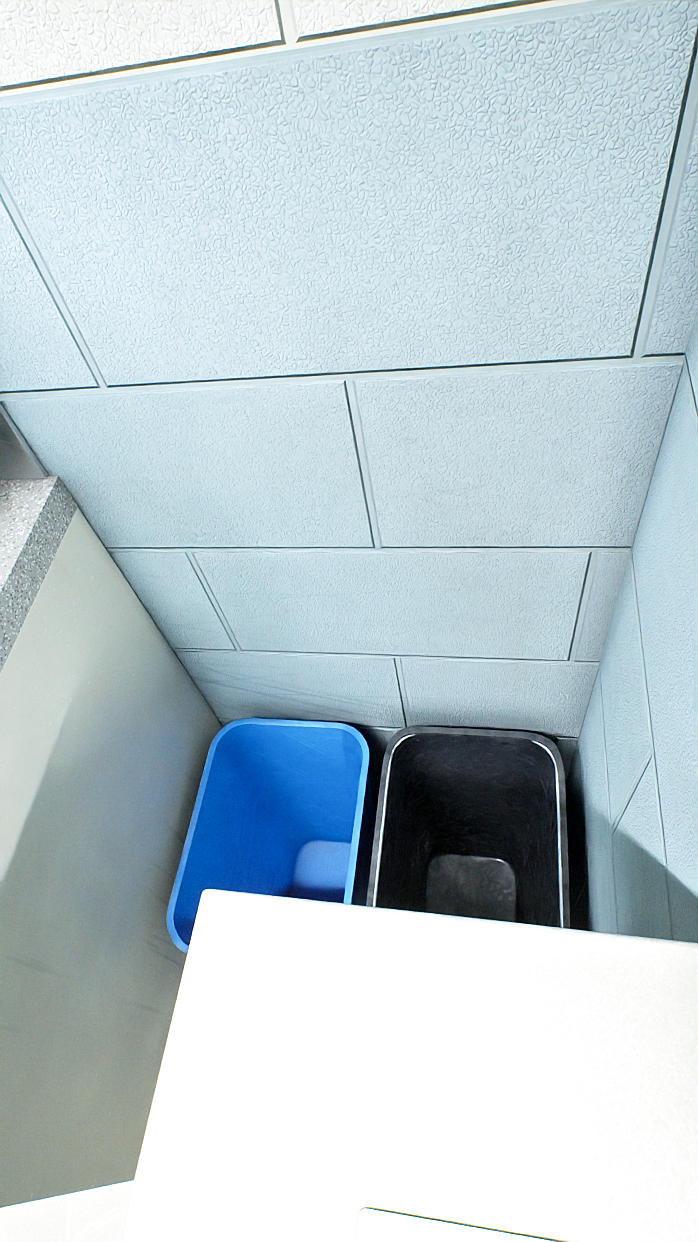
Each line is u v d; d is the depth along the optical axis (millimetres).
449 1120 302
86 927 733
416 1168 295
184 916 893
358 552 699
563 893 803
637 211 406
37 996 655
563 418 532
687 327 459
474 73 363
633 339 472
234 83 381
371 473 607
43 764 654
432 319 480
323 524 672
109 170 428
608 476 573
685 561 459
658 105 363
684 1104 292
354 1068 319
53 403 592
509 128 381
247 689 985
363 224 434
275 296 482
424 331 488
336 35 358
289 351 517
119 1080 810
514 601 730
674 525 489
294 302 484
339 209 428
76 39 375
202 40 367
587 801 864
